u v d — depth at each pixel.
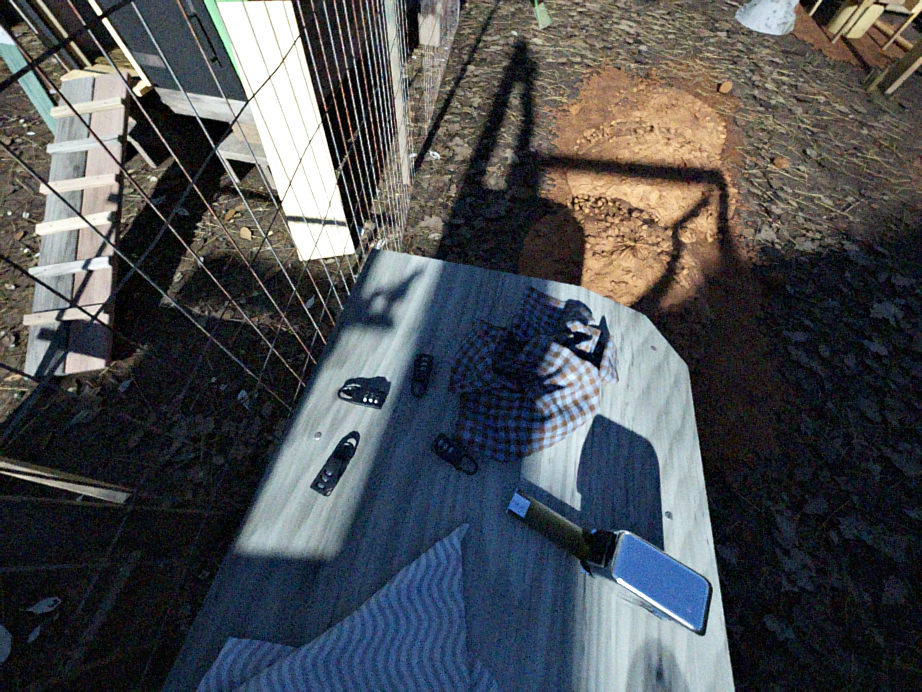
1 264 1.198
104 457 0.902
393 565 0.309
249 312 1.147
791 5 2.570
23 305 1.126
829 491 0.922
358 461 0.353
